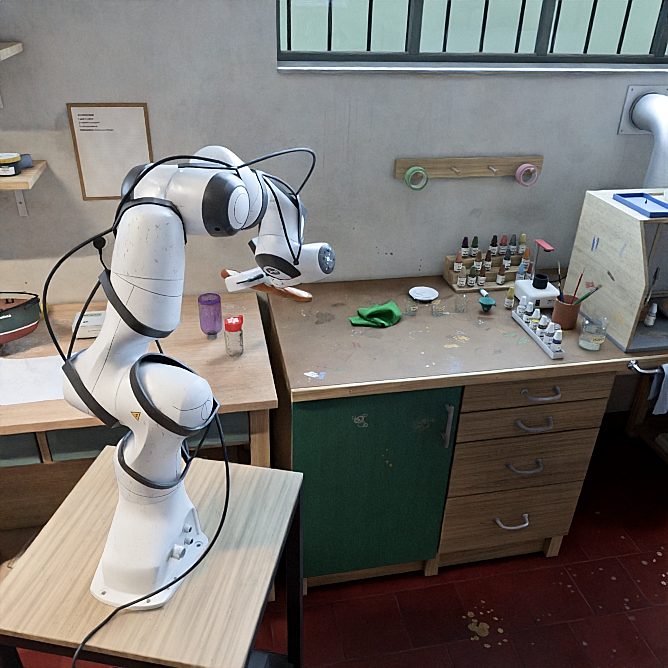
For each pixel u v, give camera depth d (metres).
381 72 1.785
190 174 0.977
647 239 1.916
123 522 1.062
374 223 2.027
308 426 1.612
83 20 1.589
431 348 1.729
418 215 2.045
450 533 1.931
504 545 2.091
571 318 1.823
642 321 1.881
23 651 1.780
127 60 1.653
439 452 1.753
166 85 1.702
